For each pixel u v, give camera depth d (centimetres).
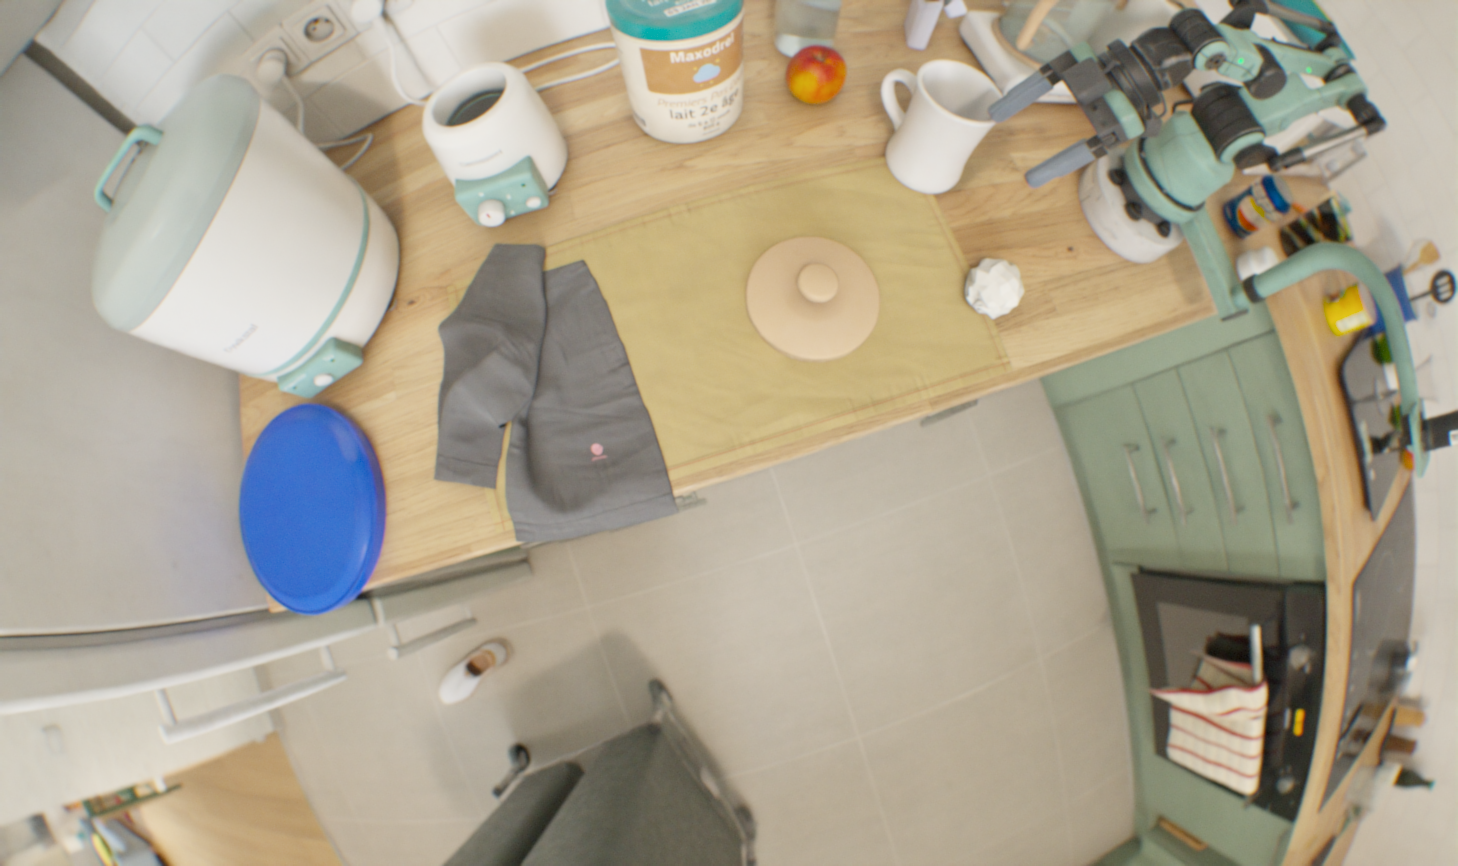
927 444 136.6
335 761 121.8
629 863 59.2
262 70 30.6
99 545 21.1
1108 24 40.6
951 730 125.1
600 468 44.2
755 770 124.2
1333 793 33.6
